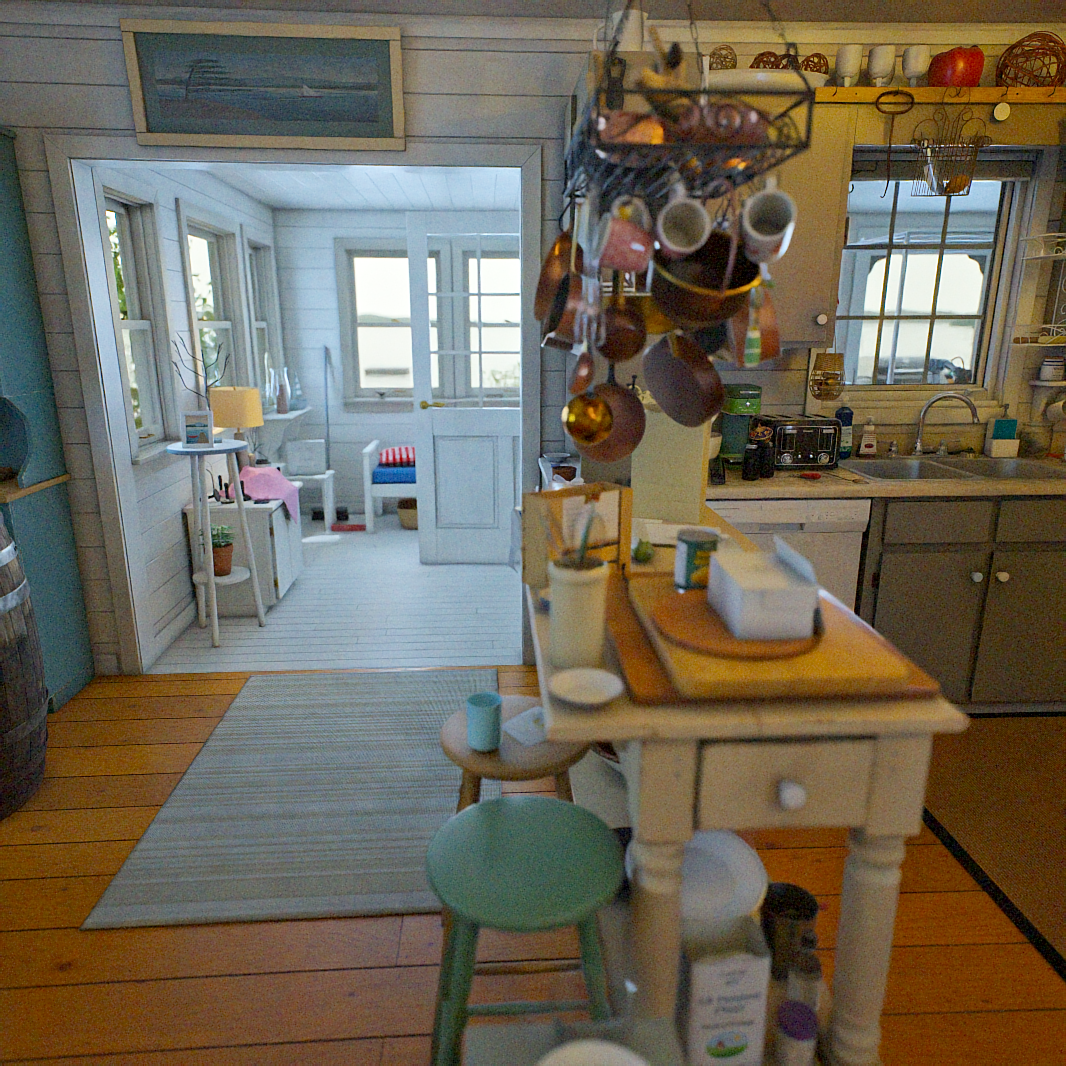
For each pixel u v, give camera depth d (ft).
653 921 4.045
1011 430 10.515
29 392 9.526
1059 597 9.331
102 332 10.072
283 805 8.029
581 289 4.900
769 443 9.172
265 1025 5.568
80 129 9.352
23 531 9.357
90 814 7.939
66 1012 5.693
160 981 5.943
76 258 9.640
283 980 5.940
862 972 4.210
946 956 6.184
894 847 4.051
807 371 10.553
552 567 4.109
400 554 16.791
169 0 8.862
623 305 4.855
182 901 6.718
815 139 8.849
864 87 8.748
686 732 3.663
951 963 6.118
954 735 9.418
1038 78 9.525
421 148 9.542
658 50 4.544
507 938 6.327
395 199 17.023
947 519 9.008
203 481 11.519
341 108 9.342
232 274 15.687
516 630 12.630
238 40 9.083
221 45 9.089
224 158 9.452
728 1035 4.383
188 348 13.113
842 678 3.771
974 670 9.542
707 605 4.499
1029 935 6.378
